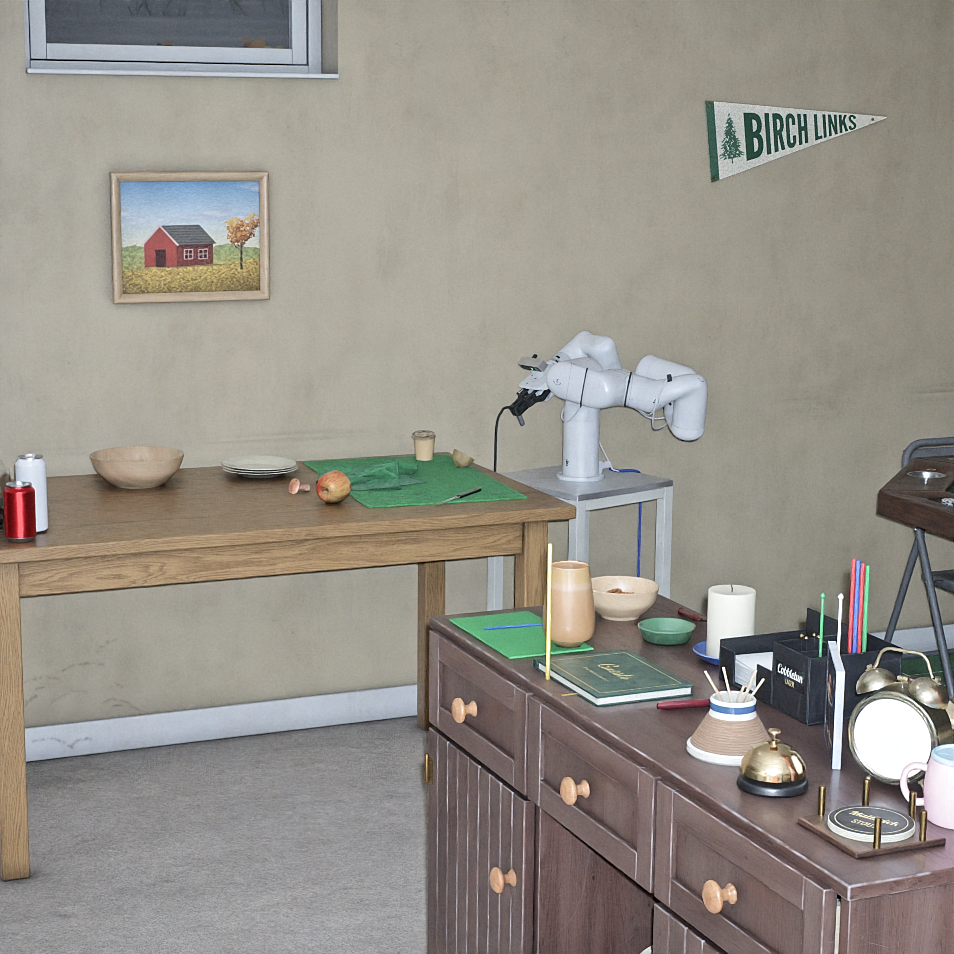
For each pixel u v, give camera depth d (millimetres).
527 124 5218
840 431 5790
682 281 5489
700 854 2295
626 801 2467
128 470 4625
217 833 4488
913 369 5855
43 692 4967
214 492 4647
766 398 5668
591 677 2698
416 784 4830
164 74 4796
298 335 5068
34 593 4124
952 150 5771
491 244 5238
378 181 5080
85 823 4543
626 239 5396
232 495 4613
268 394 5064
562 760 2639
